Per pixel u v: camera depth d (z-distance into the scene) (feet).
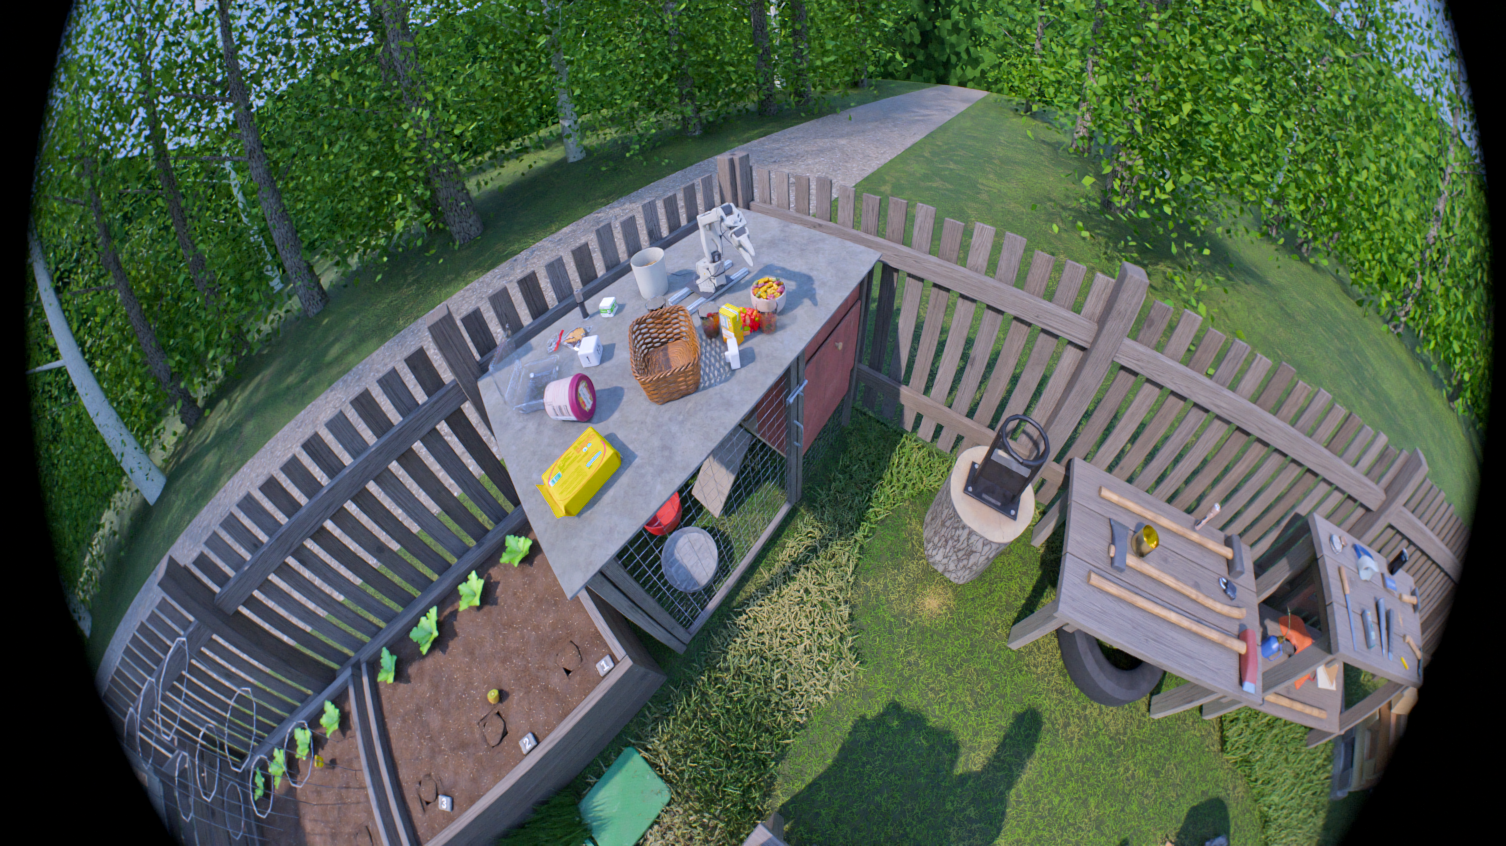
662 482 2.423
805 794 2.537
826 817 2.305
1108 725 2.029
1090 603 2.298
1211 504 2.278
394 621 2.698
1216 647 1.219
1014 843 1.509
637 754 2.786
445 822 1.161
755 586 4.614
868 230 4.940
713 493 5.428
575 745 2.343
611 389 3.143
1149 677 1.902
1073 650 2.698
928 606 4.058
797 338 3.488
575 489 2.193
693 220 5.772
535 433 2.769
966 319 4.425
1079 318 3.204
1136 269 2.510
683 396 3.037
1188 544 2.175
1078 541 2.818
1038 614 2.959
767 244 5.003
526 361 3.506
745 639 3.927
